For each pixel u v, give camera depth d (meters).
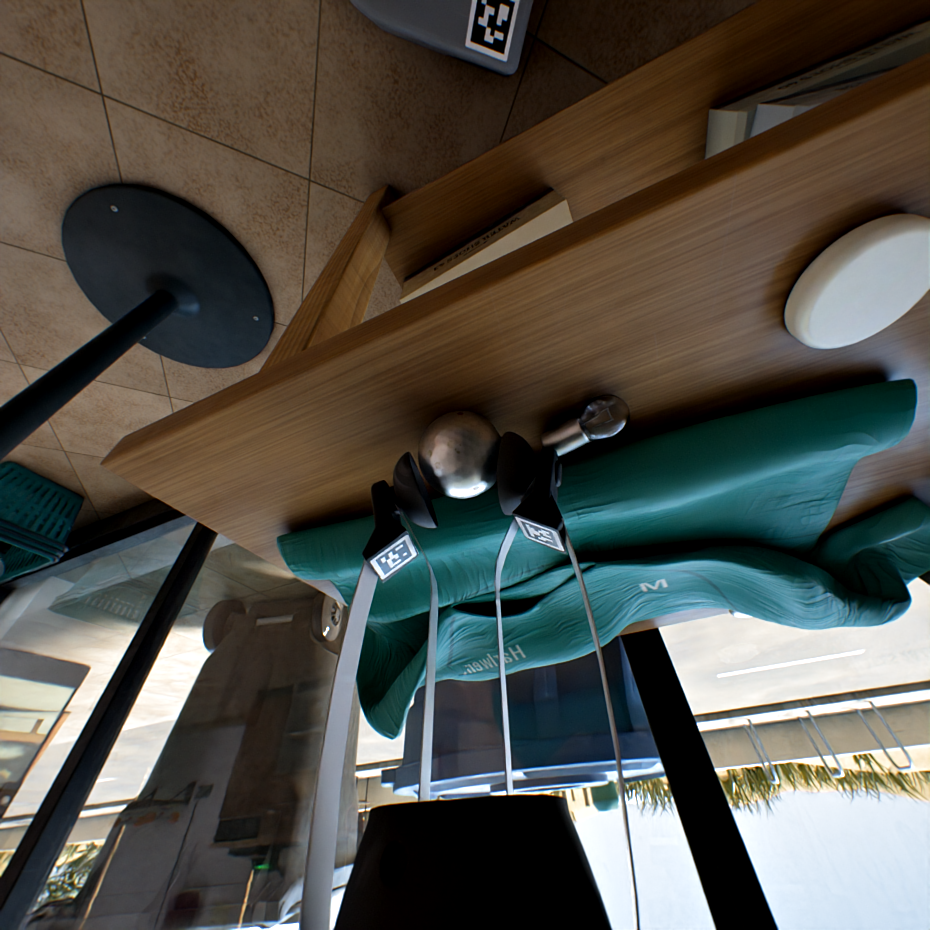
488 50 0.509
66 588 1.743
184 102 0.636
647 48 0.629
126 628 2.097
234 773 1.375
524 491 0.165
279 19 0.579
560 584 0.306
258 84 0.627
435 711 0.739
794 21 0.499
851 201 0.134
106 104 0.631
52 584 1.710
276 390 0.173
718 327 0.166
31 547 1.117
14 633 2.042
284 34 0.590
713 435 0.188
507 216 0.627
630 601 0.340
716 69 0.527
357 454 0.206
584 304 0.154
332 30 0.591
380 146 0.695
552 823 0.080
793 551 0.315
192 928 1.053
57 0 0.552
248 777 1.362
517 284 0.146
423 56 0.618
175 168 0.697
